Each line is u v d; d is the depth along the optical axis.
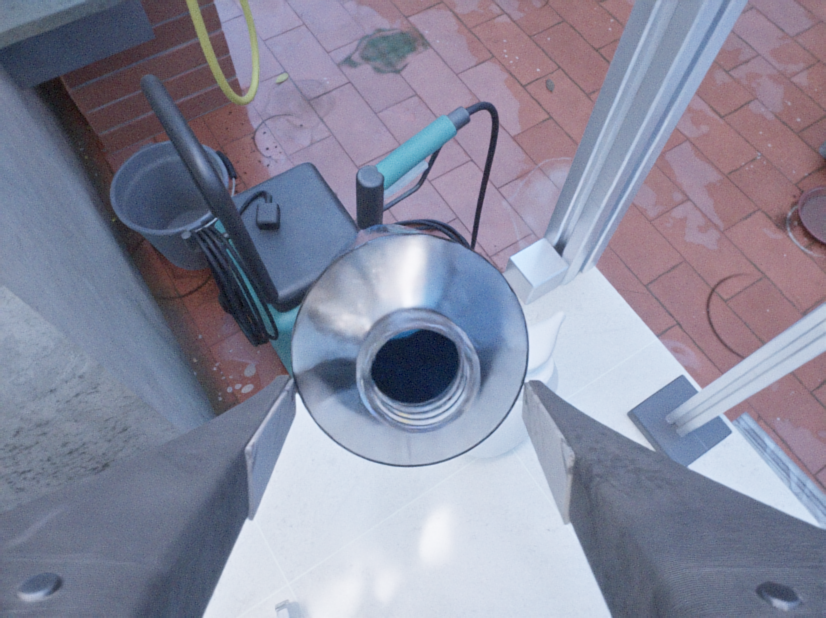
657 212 1.722
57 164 1.203
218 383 1.481
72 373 0.640
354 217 1.689
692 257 1.664
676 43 0.330
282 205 1.101
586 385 0.532
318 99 1.863
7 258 0.545
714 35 0.338
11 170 0.769
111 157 1.752
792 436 1.463
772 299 1.616
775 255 1.673
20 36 1.107
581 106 1.878
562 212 0.508
